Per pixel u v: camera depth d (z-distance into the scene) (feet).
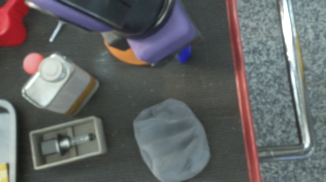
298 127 1.631
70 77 1.437
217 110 1.708
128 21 0.899
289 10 1.712
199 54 1.766
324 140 4.325
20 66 1.843
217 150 1.675
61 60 1.456
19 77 1.833
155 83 1.761
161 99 1.743
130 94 1.763
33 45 1.857
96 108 1.766
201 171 1.665
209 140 1.687
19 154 1.761
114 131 1.737
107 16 0.714
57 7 0.682
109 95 1.772
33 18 1.884
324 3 4.620
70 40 1.843
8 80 1.835
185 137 1.602
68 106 1.600
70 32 1.851
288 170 4.301
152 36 1.013
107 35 1.099
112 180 1.696
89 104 1.773
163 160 1.628
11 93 1.821
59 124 1.769
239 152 1.664
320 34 4.554
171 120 1.620
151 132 1.646
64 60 1.460
